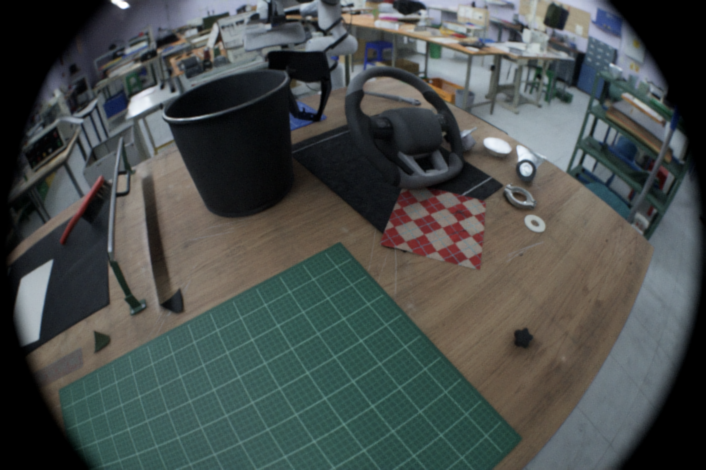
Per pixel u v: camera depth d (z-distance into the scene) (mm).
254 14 751
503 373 439
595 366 416
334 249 626
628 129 1389
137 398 400
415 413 407
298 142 916
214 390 429
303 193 753
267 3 737
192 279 584
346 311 532
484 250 617
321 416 409
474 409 402
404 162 700
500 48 2538
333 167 816
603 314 486
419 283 569
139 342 480
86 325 491
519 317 507
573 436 948
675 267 1507
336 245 633
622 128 1442
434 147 705
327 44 1298
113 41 6909
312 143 907
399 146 684
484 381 434
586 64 3859
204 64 1884
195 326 509
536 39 2609
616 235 633
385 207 704
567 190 757
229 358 470
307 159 847
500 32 4817
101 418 356
